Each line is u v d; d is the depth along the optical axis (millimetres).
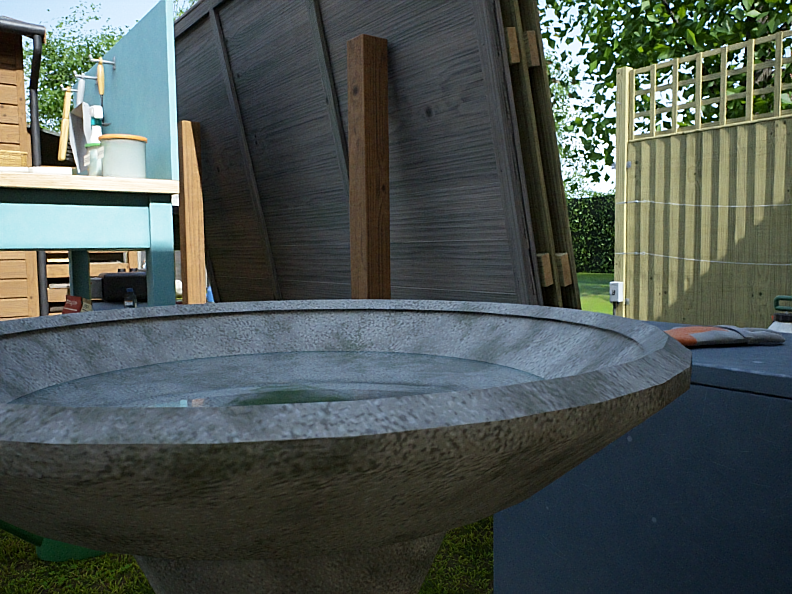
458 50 1399
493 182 1423
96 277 4877
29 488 199
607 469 1026
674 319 4158
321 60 1768
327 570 320
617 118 4385
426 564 372
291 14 1855
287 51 1919
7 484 199
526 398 217
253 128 2213
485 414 205
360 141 1536
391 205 1723
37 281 4555
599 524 1044
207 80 2383
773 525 832
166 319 564
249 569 316
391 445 193
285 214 2190
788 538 818
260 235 2344
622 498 1007
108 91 2328
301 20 1827
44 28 4055
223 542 233
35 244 1690
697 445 907
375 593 341
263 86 2087
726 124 3853
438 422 199
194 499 198
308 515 217
